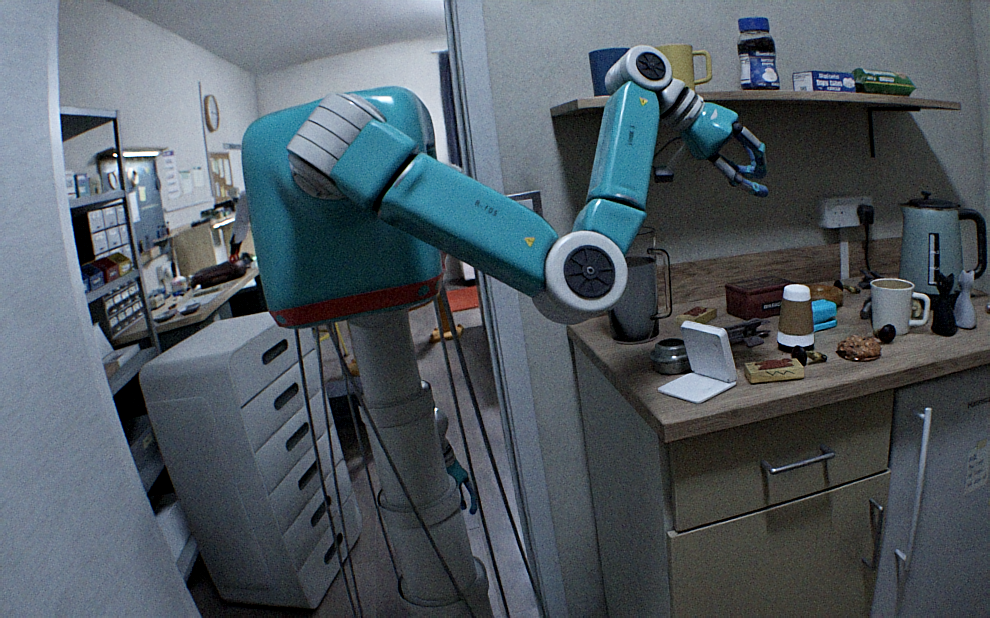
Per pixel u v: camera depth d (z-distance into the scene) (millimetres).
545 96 1226
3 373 794
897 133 1456
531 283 702
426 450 1063
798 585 1122
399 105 725
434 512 1081
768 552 1071
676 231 1402
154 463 1903
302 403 1993
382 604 1962
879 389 985
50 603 831
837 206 1437
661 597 1114
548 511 1543
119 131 1711
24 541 795
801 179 1435
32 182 869
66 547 927
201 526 1797
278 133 699
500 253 679
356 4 3827
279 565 1833
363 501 2589
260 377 1746
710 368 999
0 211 769
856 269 1545
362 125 620
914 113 1449
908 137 1468
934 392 1083
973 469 1191
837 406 1004
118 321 2185
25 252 866
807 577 1121
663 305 1442
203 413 1635
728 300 1327
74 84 1843
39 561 828
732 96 1106
